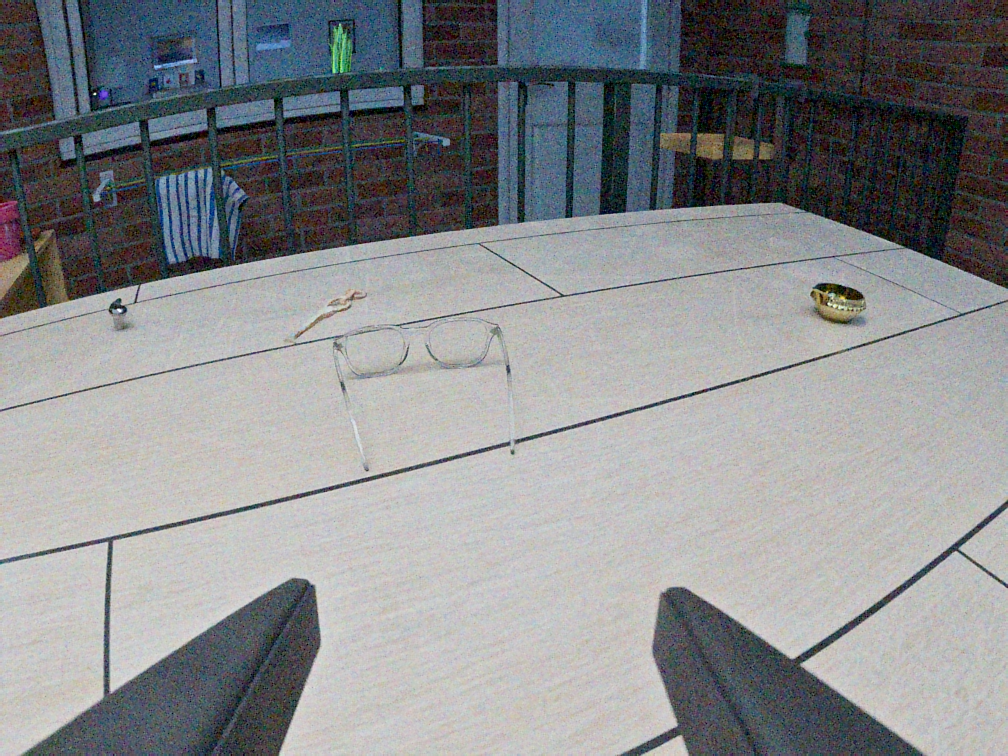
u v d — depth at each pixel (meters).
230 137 2.053
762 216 1.133
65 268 1.939
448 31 2.235
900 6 1.849
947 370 0.566
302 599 0.114
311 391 0.539
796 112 2.460
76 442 0.463
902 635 0.287
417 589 0.340
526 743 0.254
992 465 0.417
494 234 0.977
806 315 0.690
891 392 0.527
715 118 2.896
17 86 1.601
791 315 0.688
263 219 2.239
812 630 0.300
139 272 2.090
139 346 0.632
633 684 0.281
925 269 0.886
